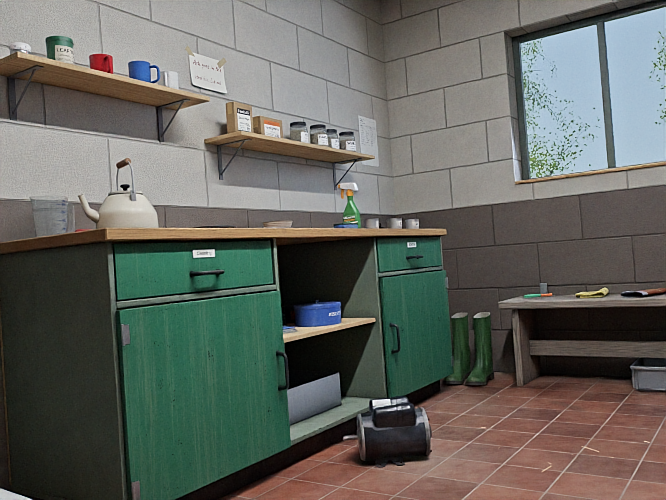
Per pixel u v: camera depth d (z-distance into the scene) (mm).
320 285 3028
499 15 3797
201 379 1929
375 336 2868
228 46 2994
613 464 2121
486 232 3875
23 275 1936
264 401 2156
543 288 3682
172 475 1814
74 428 1812
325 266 3010
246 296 2118
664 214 3337
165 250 1874
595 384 3334
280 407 2222
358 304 2913
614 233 3474
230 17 3019
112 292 1714
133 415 1719
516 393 3258
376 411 2267
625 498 1835
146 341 1771
